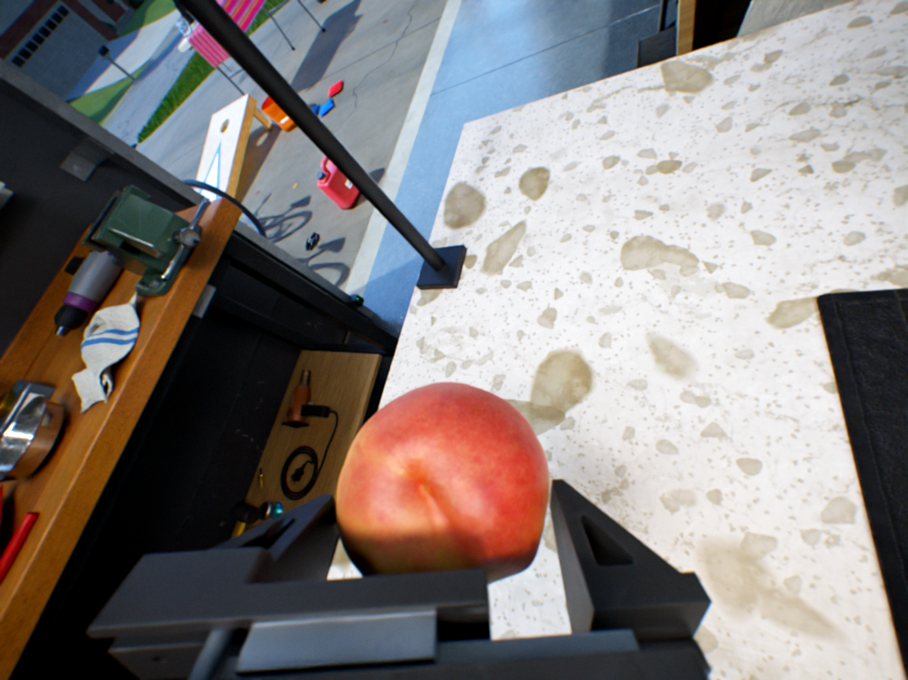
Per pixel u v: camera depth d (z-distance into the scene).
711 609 0.235
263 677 0.067
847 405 0.239
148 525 1.105
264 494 1.296
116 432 0.582
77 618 0.975
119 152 0.918
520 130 0.505
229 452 1.303
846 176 0.294
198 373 1.214
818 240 0.286
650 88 0.425
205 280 0.689
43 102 0.805
